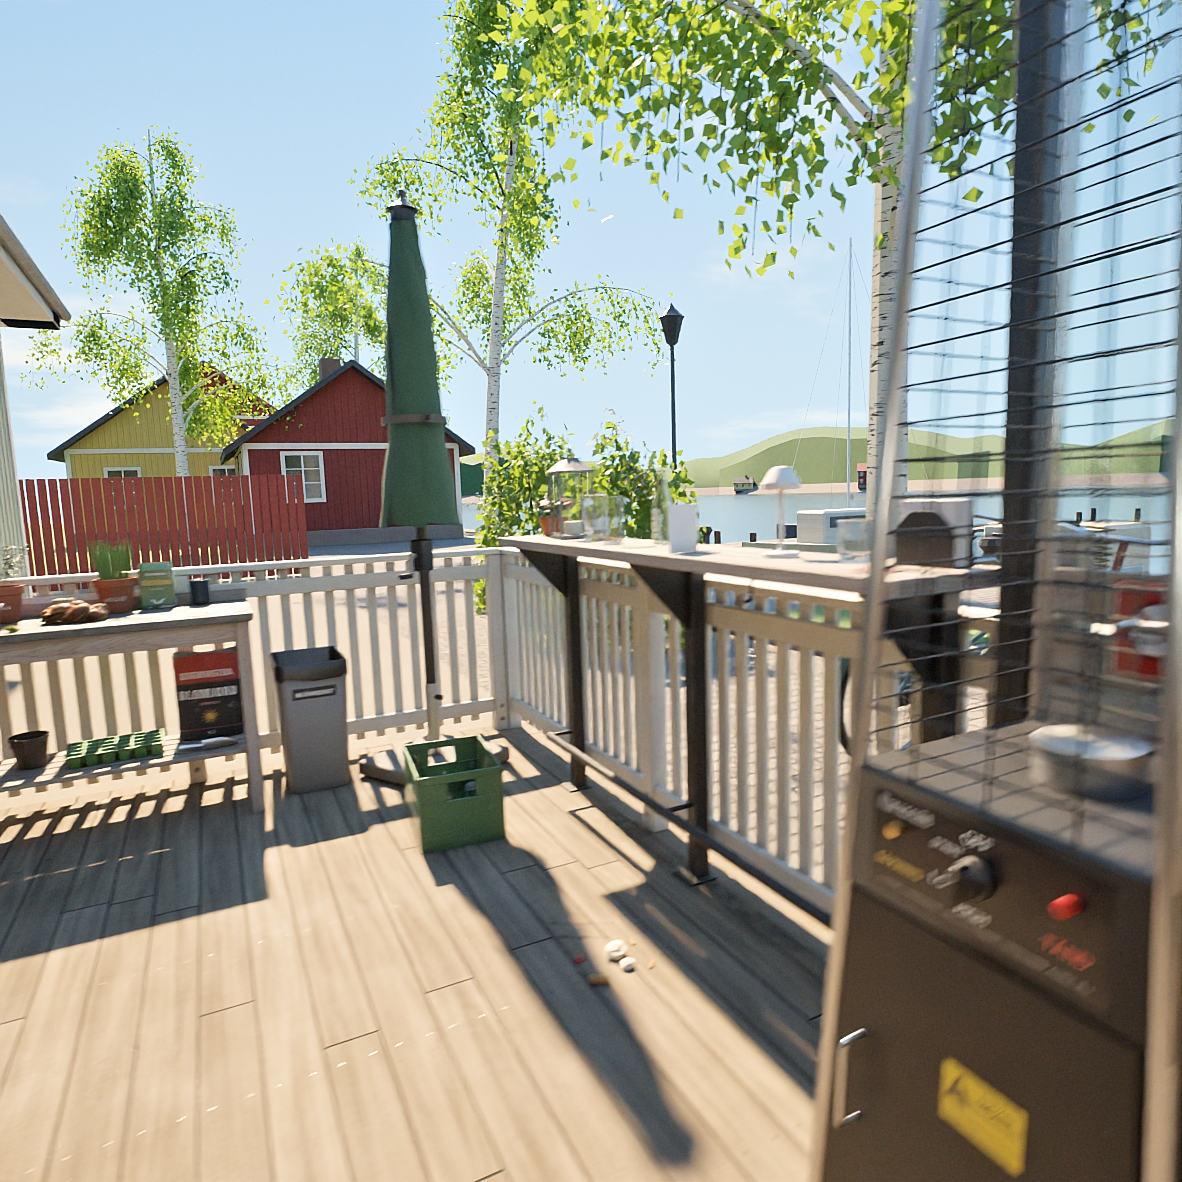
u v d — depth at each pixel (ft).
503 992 6.201
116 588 9.941
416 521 10.440
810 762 6.698
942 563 4.755
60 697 10.390
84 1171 4.633
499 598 12.966
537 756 11.794
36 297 22.071
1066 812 2.824
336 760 10.735
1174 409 2.214
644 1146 4.697
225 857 8.738
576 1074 5.297
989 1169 2.827
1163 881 2.277
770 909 7.298
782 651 6.879
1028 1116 2.683
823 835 6.603
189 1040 5.753
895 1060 3.210
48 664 10.292
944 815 2.962
